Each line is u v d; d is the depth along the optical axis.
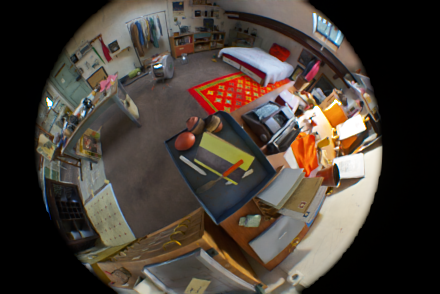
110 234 0.678
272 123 0.443
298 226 0.304
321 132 0.578
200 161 0.334
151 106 1.520
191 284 0.132
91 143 0.989
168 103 1.540
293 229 0.302
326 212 0.273
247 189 0.322
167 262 0.185
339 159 0.404
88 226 0.529
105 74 1.387
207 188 0.303
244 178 0.337
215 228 0.549
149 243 0.432
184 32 1.694
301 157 0.472
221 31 2.064
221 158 0.301
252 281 0.144
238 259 0.324
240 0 0.634
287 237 0.287
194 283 0.137
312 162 0.465
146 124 1.384
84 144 0.822
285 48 1.624
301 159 0.464
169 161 1.195
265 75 1.584
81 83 0.932
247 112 0.545
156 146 1.260
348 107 0.429
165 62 1.381
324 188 0.187
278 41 1.648
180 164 0.349
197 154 0.331
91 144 0.983
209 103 1.546
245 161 0.272
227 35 2.468
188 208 1.000
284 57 1.727
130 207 0.930
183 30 1.598
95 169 1.049
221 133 0.399
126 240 0.709
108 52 0.990
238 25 1.951
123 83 1.894
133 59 1.703
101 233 0.626
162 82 1.780
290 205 0.234
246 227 0.351
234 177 0.298
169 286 0.114
